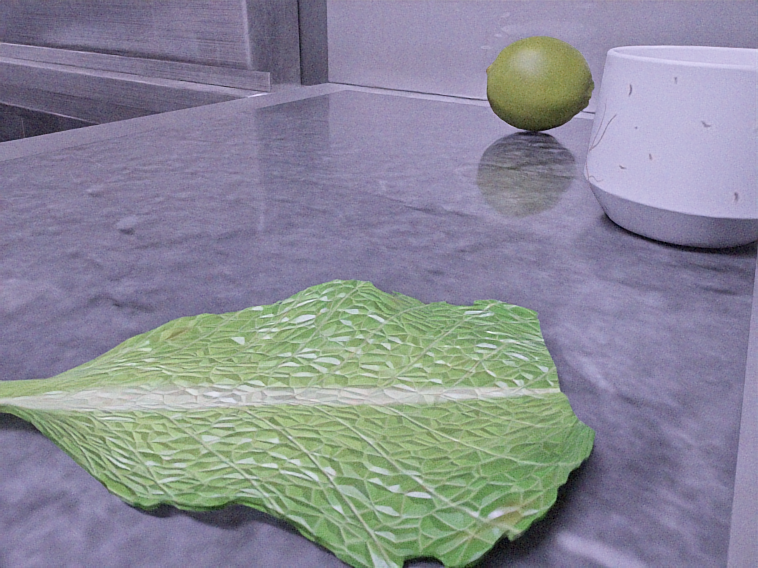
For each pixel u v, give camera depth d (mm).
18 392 127
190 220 234
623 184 211
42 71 700
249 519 102
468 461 107
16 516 102
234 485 101
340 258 203
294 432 114
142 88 604
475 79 516
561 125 388
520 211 249
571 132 396
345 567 94
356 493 102
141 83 602
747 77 175
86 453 109
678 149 192
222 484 102
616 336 159
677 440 122
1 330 157
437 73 534
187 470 108
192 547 97
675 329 162
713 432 124
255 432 114
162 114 441
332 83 605
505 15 480
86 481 109
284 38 611
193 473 106
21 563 93
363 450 111
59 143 354
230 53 587
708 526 102
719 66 177
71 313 166
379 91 560
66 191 265
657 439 122
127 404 127
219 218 236
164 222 231
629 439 122
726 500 107
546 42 359
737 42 399
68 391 128
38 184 274
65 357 146
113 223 230
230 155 327
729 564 97
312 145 352
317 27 615
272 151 337
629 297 179
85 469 106
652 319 167
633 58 198
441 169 308
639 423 126
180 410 123
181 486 103
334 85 592
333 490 102
